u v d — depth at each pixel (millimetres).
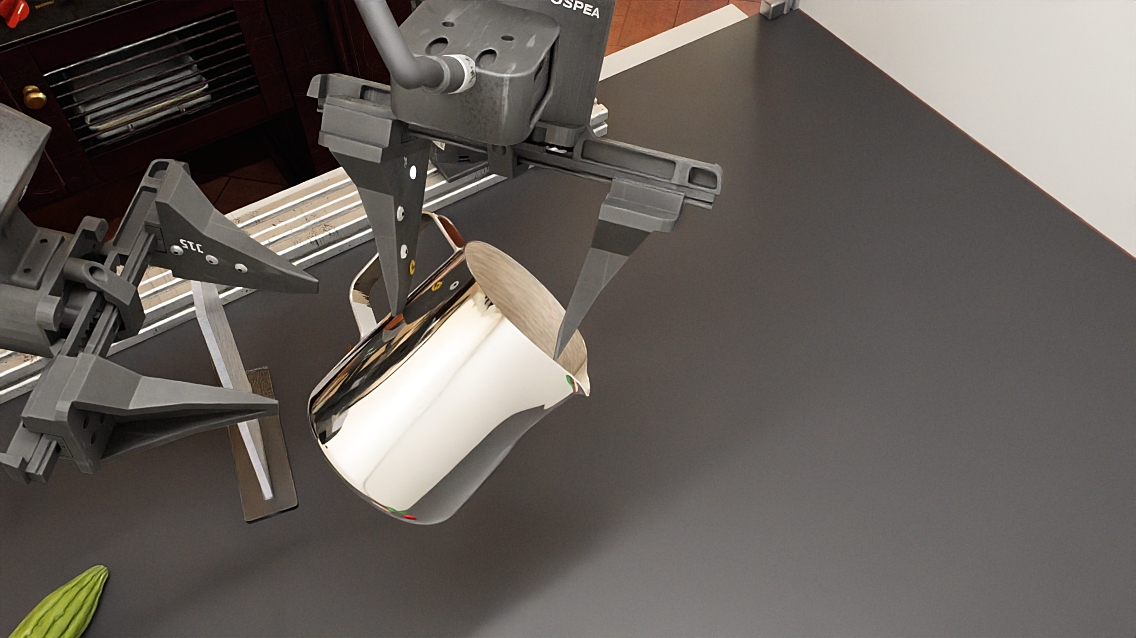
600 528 677
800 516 681
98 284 423
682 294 804
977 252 829
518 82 294
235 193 2114
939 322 783
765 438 719
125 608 646
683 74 979
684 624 635
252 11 1592
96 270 427
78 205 2096
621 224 371
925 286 807
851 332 778
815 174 889
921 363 759
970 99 898
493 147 380
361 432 424
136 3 1490
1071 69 795
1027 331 777
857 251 831
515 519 681
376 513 686
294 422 732
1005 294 800
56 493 698
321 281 817
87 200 2105
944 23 885
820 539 670
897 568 657
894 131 923
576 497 691
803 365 759
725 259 827
